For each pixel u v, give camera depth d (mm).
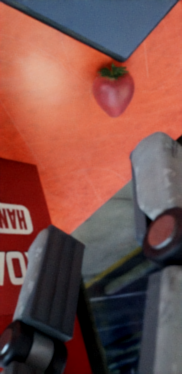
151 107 250
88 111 235
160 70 222
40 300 100
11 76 193
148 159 89
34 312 97
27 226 229
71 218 366
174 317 55
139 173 88
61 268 112
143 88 231
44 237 118
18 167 254
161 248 65
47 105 219
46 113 225
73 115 234
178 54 215
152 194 78
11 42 175
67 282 111
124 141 276
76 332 208
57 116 230
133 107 245
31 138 241
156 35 198
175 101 253
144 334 57
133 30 174
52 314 100
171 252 62
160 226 68
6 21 165
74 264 117
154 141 92
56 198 321
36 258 113
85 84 213
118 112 209
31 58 187
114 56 189
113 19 166
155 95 241
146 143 94
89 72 206
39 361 94
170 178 79
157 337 55
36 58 187
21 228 225
